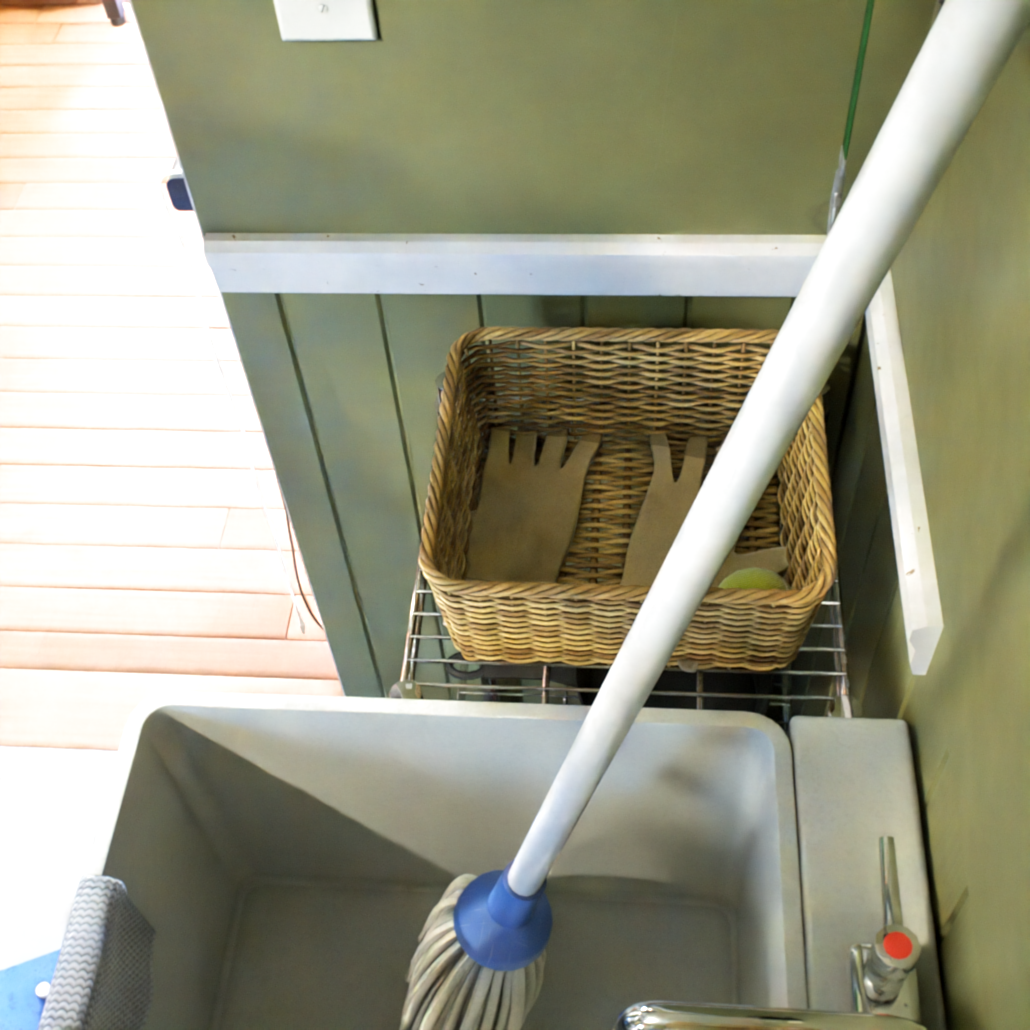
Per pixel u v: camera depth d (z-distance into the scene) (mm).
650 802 1025
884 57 942
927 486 896
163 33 971
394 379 1252
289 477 1379
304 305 1180
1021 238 692
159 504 2188
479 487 1150
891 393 966
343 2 934
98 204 2677
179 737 994
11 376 2391
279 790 1058
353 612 1577
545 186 1055
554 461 1158
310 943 1168
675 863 1113
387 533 1444
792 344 468
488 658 1043
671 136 1009
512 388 1245
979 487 763
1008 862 689
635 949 1147
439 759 994
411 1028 1049
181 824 1039
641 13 929
